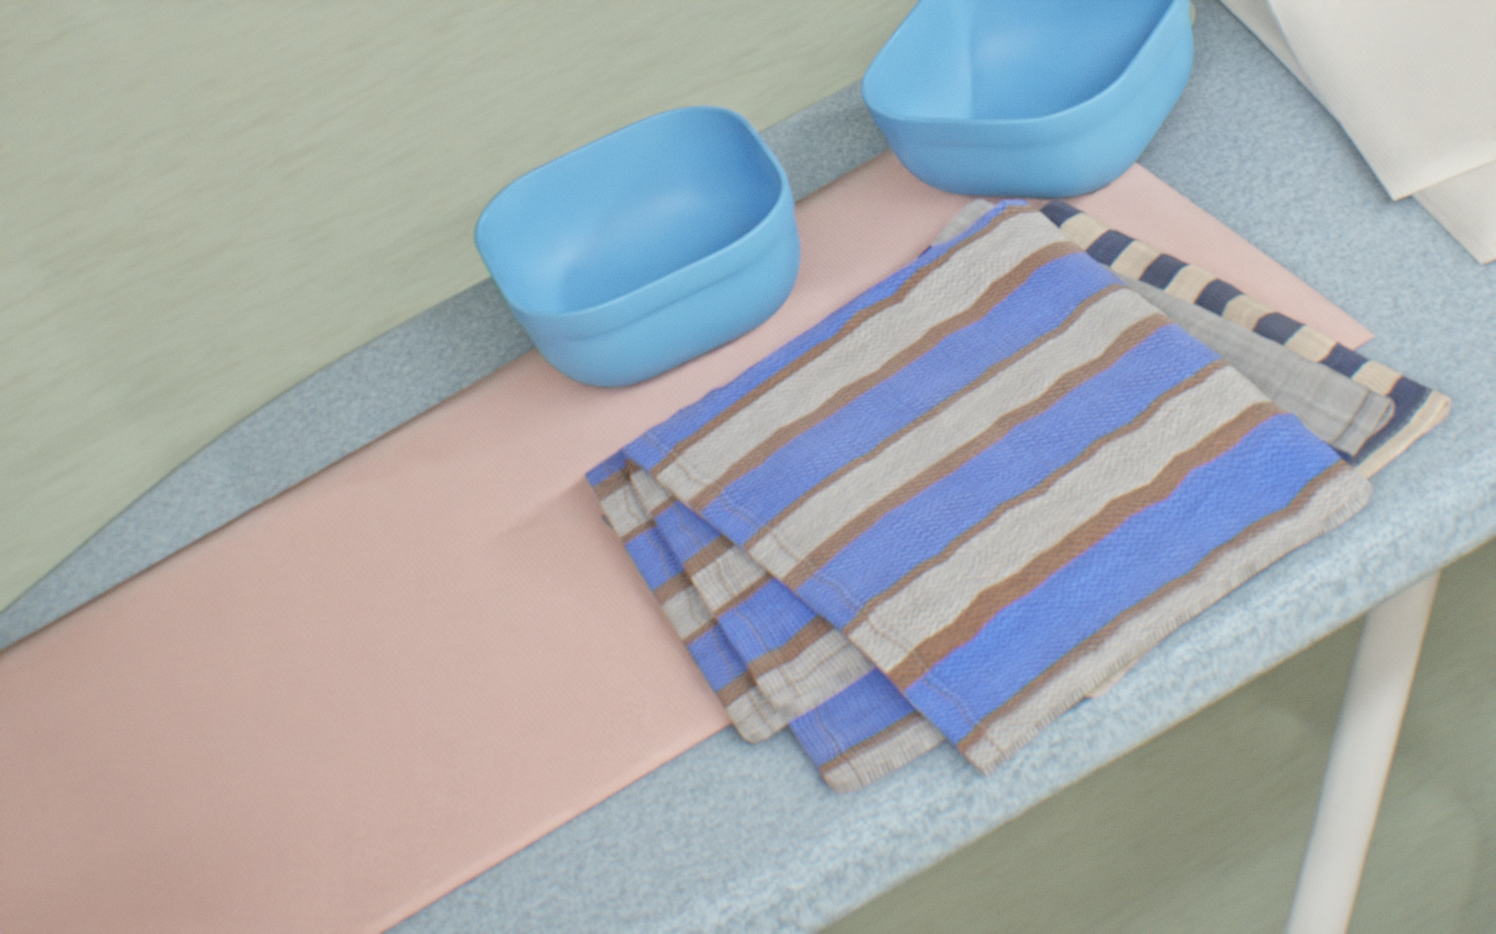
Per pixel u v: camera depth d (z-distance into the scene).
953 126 1.337
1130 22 1.405
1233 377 1.219
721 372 1.340
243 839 1.214
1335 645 1.841
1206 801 1.843
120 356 1.532
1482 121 1.321
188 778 1.247
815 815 1.149
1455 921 1.937
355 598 1.298
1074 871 1.825
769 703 1.184
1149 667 1.164
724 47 1.593
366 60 1.530
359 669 1.267
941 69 1.412
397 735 1.234
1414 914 1.924
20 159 1.486
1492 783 1.914
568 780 1.193
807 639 1.191
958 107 1.410
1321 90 1.363
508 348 1.395
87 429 1.537
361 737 1.238
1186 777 1.833
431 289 1.578
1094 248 1.322
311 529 1.336
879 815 1.145
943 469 1.220
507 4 1.546
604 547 1.281
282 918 1.180
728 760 1.181
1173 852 1.846
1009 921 1.820
